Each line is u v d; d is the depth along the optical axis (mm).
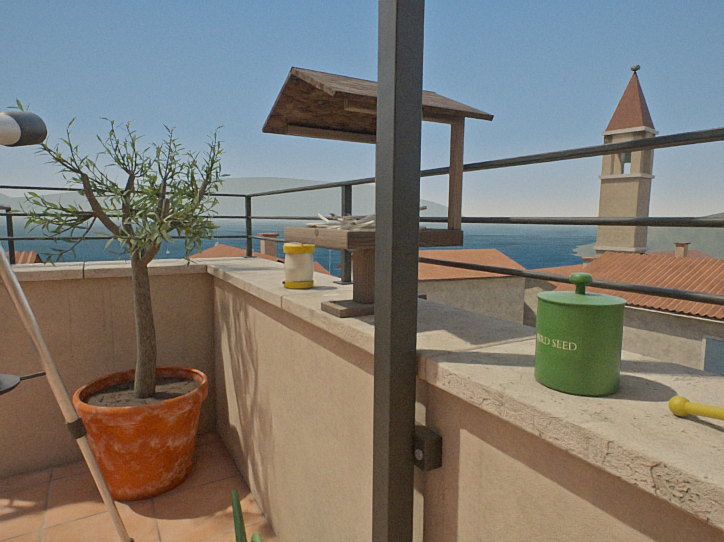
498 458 636
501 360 707
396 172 674
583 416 510
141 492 1680
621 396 570
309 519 1248
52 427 1903
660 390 592
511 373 648
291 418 1333
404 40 658
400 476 735
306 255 1379
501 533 639
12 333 1806
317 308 1096
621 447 455
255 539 1068
